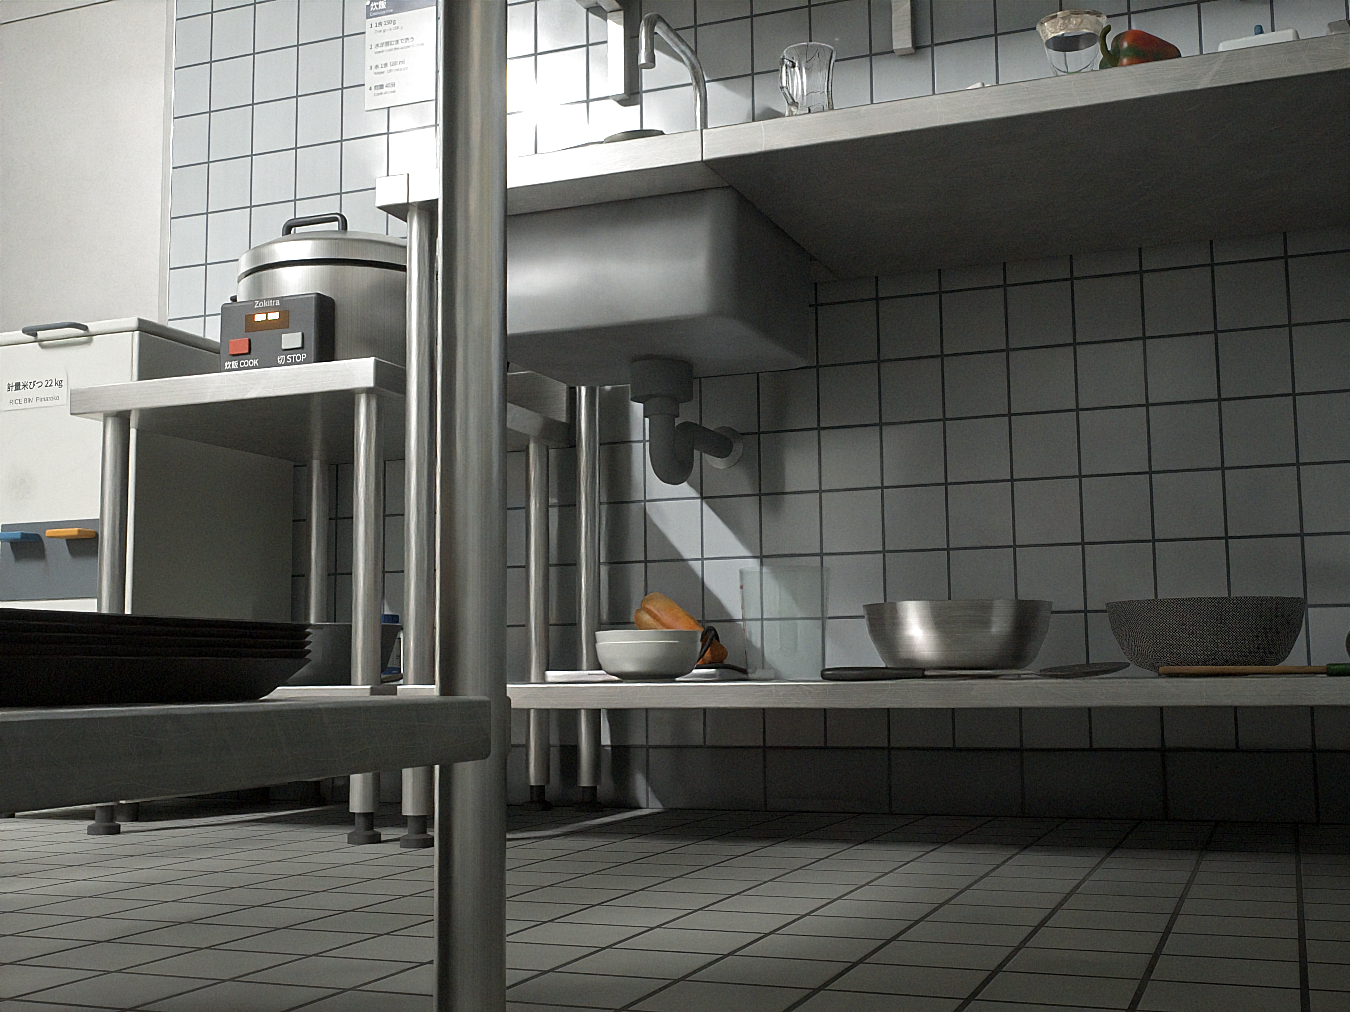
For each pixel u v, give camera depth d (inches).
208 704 21.52
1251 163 72.27
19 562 93.27
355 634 77.82
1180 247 86.48
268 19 111.95
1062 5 90.36
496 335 29.38
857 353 92.85
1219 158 71.52
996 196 76.85
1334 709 81.16
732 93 97.65
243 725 21.73
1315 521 82.43
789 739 91.99
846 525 92.02
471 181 29.45
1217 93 63.44
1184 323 85.98
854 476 92.14
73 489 92.50
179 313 112.24
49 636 21.31
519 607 99.56
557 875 63.68
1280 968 42.20
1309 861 65.49
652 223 76.20
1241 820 82.29
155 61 120.60
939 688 65.74
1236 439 84.34
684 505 96.02
